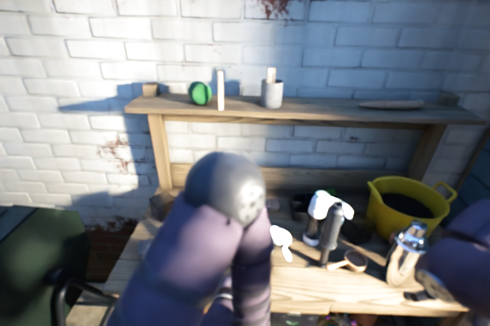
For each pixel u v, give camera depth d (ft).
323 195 2.766
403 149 3.829
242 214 0.918
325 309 2.782
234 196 0.885
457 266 0.934
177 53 3.227
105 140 3.895
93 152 4.018
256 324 1.365
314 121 3.429
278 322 4.082
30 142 3.967
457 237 1.060
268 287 1.309
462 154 3.850
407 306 2.540
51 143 3.965
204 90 2.851
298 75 3.323
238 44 3.159
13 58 3.326
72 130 3.838
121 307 0.871
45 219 3.111
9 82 3.487
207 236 0.873
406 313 2.833
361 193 4.020
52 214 3.220
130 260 2.858
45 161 4.134
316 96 3.451
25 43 3.219
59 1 2.970
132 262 2.837
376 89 3.391
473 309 0.902
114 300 4.478
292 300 2.545
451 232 1.090
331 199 2.778
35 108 3.669
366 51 3.150
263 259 1.172
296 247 3.076
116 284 2.610
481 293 0.844
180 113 2.873
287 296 2.551
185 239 0.867
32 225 2.926
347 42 3.102
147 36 3.136
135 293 0.865
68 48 3.232
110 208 4.617
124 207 4.604
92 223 4.827
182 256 0.858
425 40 3.067
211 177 0.897
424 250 2.347
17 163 4.163
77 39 3.185
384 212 3.051
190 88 2.876
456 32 3.016
